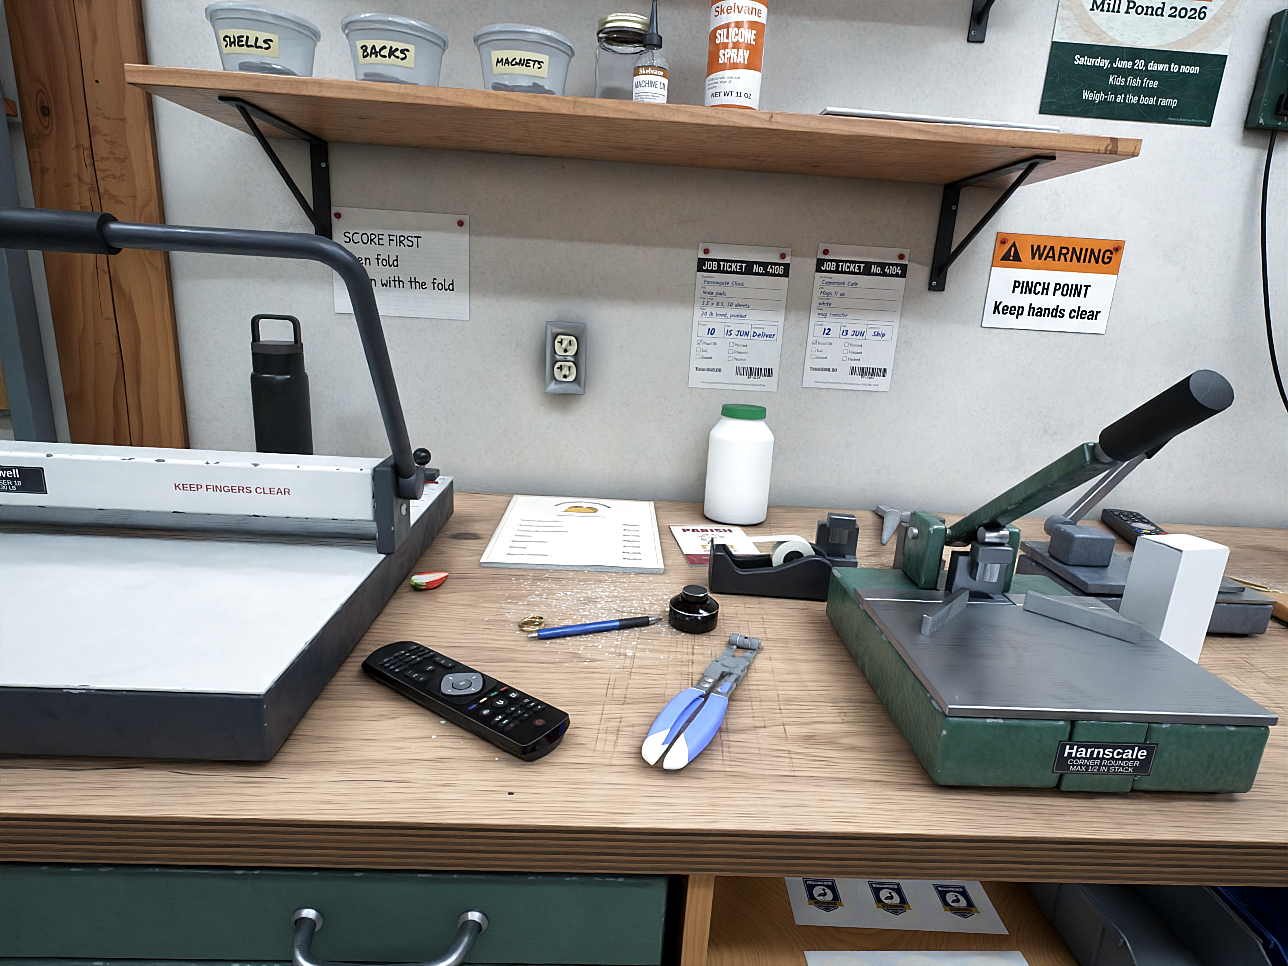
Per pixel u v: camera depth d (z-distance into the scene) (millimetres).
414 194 1028
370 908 476
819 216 1056
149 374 1065
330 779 468
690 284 1074
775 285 1078
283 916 475
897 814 467
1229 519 1206
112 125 977
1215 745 484
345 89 749
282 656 495
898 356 1114
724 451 1012
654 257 1062
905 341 1108
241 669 476
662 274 1069
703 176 1035
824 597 788
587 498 1101
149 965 482
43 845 431
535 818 445
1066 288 1095
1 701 449
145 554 654
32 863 461
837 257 1071
